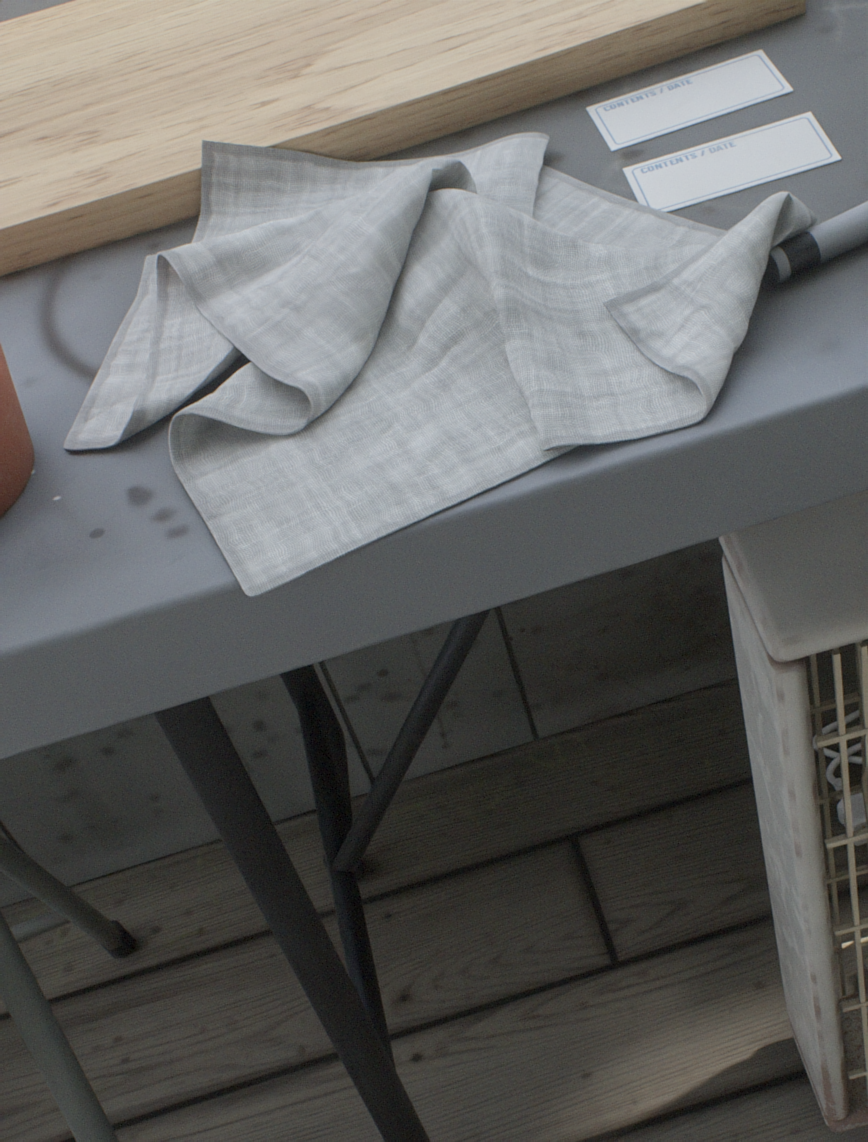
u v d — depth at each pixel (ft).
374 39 2.280
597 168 2.072
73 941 4.560
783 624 2.478
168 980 4.407
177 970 4.423
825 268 1.839
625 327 1.810
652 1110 3.878
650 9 2.182
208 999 4.340
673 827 4.422
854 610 2.469
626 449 1.698
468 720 4.581
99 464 1.856
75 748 4.294
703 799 4.460
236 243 2.016
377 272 1.878
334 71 2.241
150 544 1.743
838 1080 3.509
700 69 2.182
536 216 2.014
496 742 4.677
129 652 1.708
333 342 1.853
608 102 2.168
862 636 2.478
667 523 1.759
